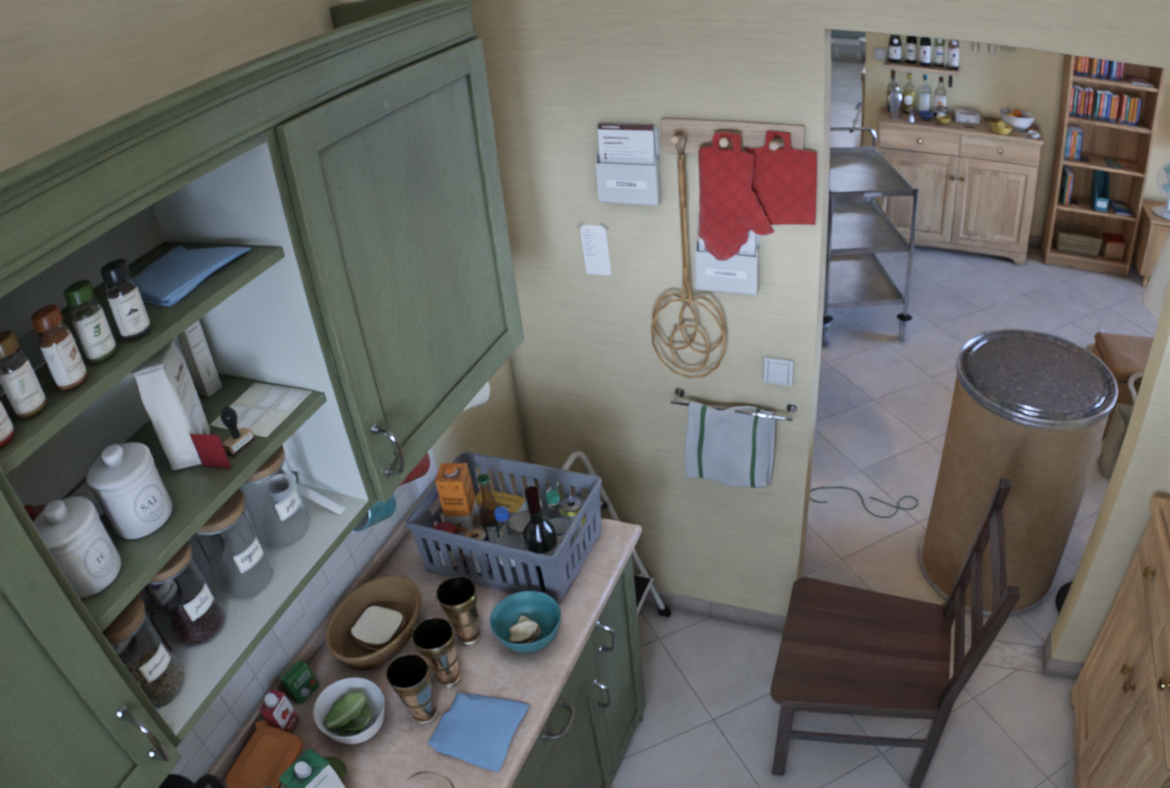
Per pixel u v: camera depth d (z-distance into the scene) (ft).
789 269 6.965
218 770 4.974
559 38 6.483
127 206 2.836
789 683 7.197
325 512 4.680
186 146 3.058
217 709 5.025
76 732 2.765
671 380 8.070
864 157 15.011
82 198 2.615
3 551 2.410
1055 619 9.102
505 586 6.397
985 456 8.330
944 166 16.489
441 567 6.569
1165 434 6.400
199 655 3.784
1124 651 6.643
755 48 5.988
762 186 6.502
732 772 8.007
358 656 5.936
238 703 5.232
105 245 3.777
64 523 2.999
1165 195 14.896
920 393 13.279
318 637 6.011
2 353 2.561
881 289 14.961
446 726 5.373
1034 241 17.720
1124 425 10.465
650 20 6.141
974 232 17.027
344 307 4.196
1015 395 8.046
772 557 8.922
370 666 5.790
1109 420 11.633
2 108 3.089
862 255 16.211
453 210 5.099
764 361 7.546
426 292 4.962
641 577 9.420
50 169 2.418
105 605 3.062
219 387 4.460
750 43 5.978
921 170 16.722
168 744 3.239
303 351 4.222
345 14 5.119
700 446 8.119
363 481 4.679
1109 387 8.077
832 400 13.315
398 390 4.833
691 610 9.863
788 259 6.916
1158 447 6.494
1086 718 7.351
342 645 5.964
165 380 3.571
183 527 3.472
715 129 6.434
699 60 6.200
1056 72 15.397
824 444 12.390
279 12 4.689
